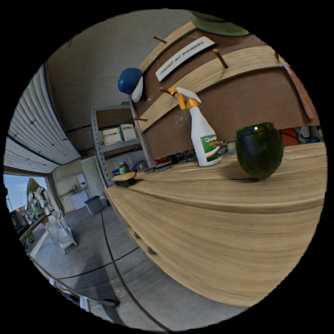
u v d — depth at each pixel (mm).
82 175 3400
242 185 86
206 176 159
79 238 1042
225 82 161
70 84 525
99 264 563
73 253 598
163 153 478
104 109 545
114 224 1538
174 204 106
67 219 1986
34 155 686
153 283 395
